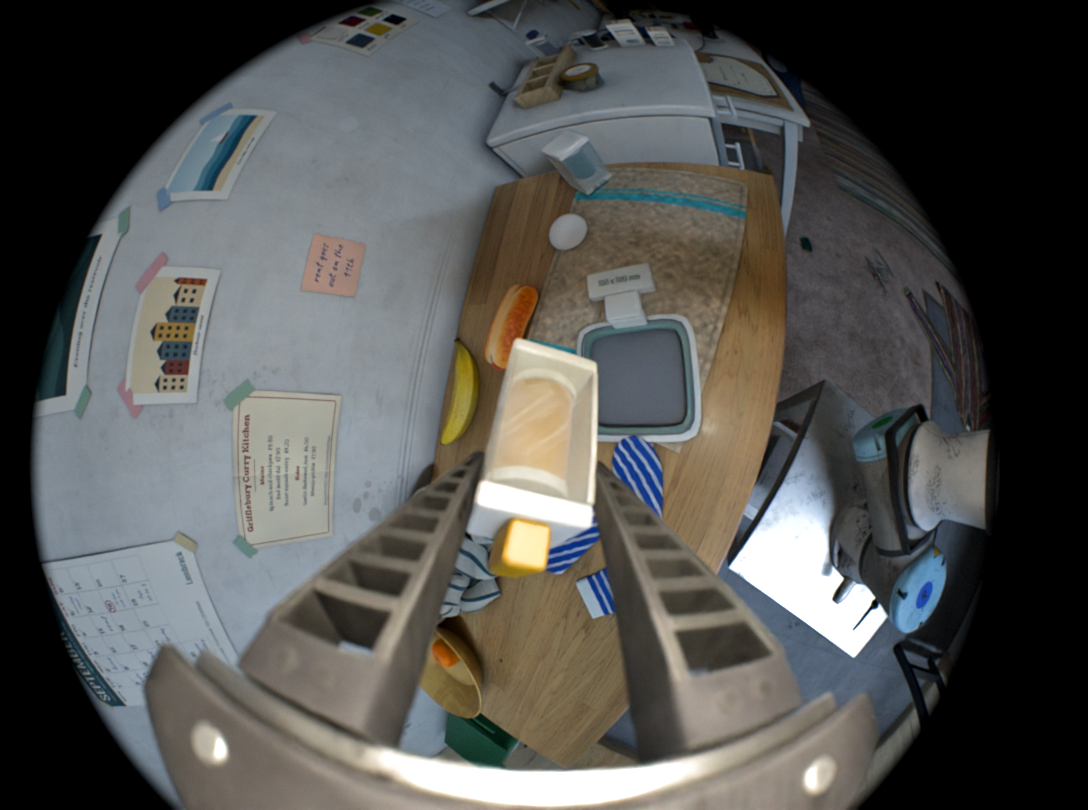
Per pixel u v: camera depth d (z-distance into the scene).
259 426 0.270
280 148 0.122
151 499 0.158
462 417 0.434
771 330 0.214
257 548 0.297
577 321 0.342
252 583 0.294
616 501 0.088
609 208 0.289
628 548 0.067
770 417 0.229
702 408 0.273
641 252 0.280
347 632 0.052
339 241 0.260
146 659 0.110
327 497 0.375
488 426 0.443
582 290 0.332
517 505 0.100
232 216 0.136
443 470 0.510
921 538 0.071
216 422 0.222
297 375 0.293
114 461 0.104
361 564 0.056
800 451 0.285
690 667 0.050
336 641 0.052
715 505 0.272
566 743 0.407
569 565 0.372
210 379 0.201
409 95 0.177
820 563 0.263
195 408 0.194
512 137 0.288
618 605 0.066
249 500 0.278
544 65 0.185
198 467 0.212
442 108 0.229
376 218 0.281
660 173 0.235
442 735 0.979
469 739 0.795
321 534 0.380
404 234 0.324
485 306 0.428
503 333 0.365
